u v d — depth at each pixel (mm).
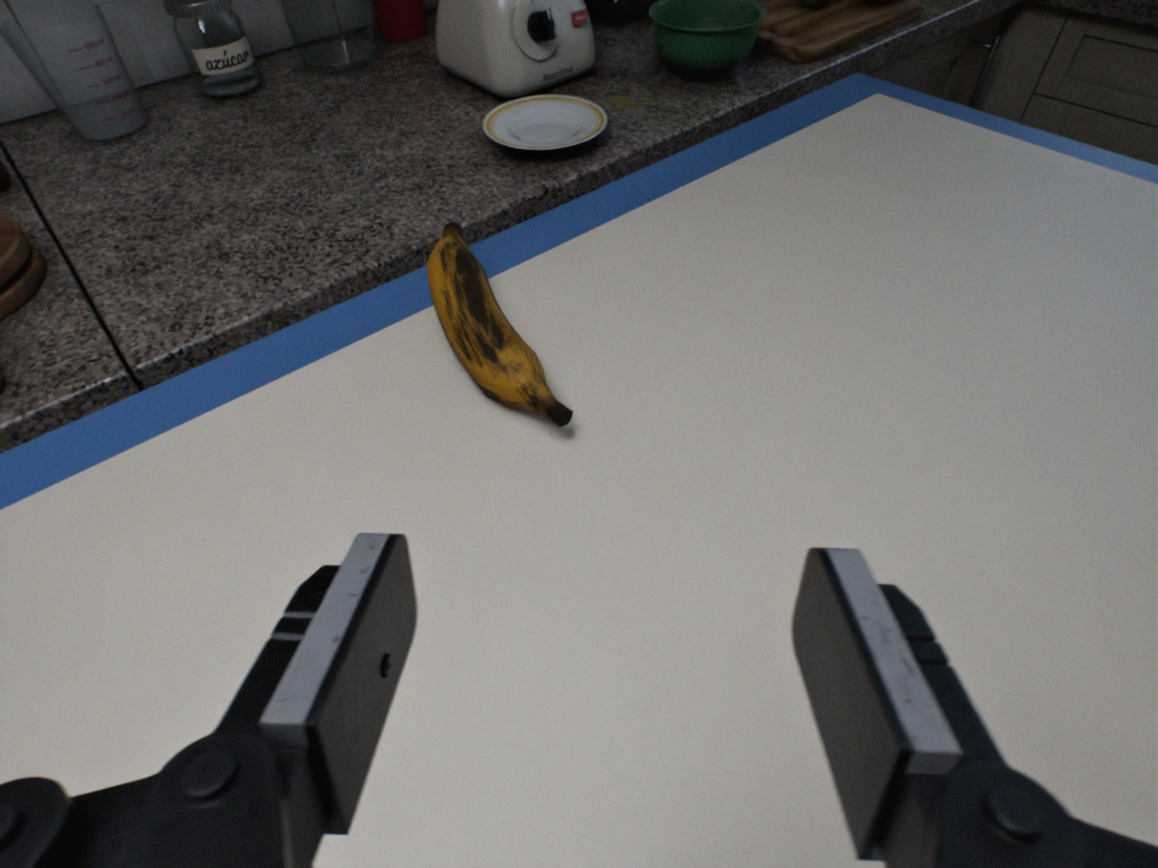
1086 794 302
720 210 646
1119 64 1155
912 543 392
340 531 412
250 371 515
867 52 952
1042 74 1238
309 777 78
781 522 405
